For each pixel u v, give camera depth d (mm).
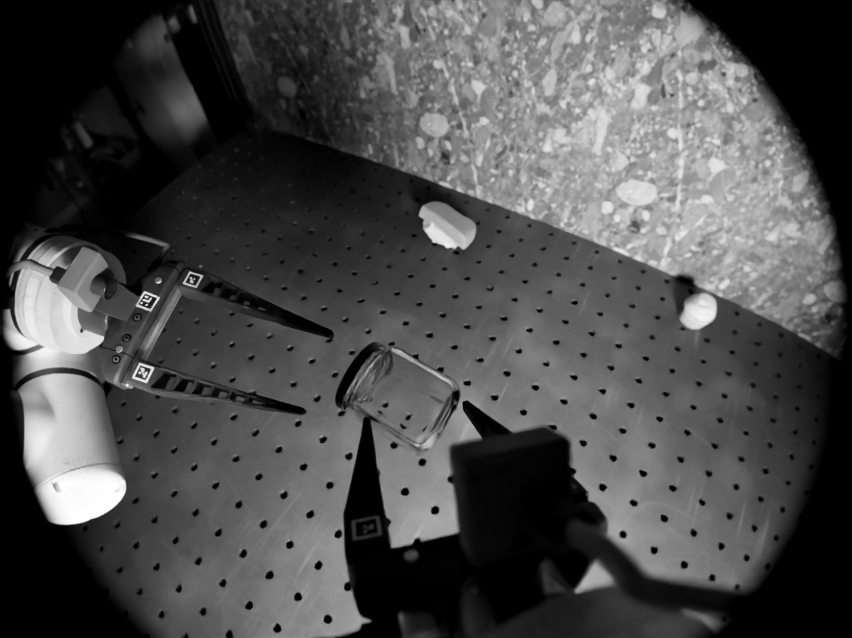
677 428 570
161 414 599
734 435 559
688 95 470
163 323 294
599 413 588
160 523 511
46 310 238
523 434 119
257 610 456
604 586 90
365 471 218
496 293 710
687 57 431
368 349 299
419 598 127
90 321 265
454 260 754
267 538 504
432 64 642
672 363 628
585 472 542
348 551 153
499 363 636
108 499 299
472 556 107
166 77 1504
